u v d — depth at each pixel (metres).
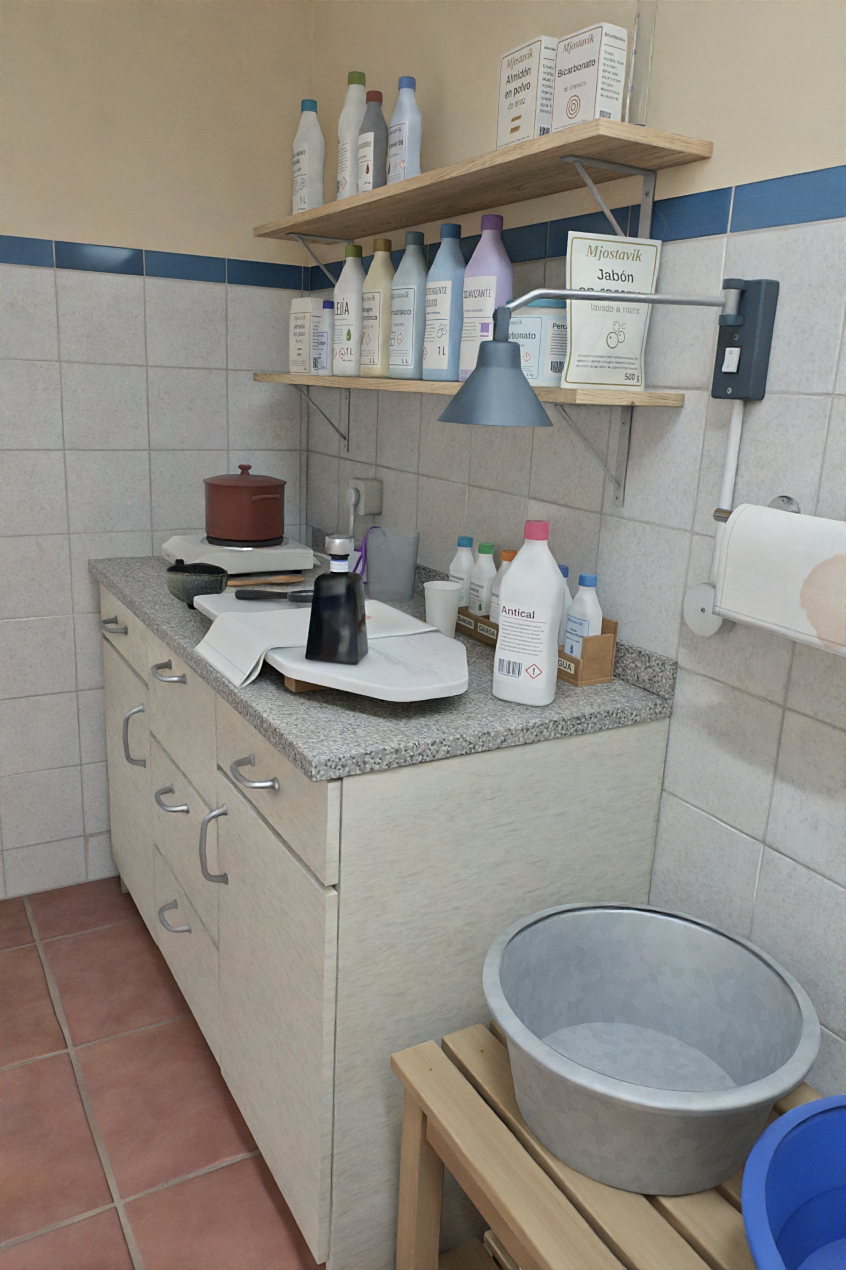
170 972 2.201
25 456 2.233
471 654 1.632
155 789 1.995
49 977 2.168
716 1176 1.066
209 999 1.772
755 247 1.246
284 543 2.229
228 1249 1.515
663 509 1.435
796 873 1.281
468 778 1.291
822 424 1.183
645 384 1.444
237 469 2.494
